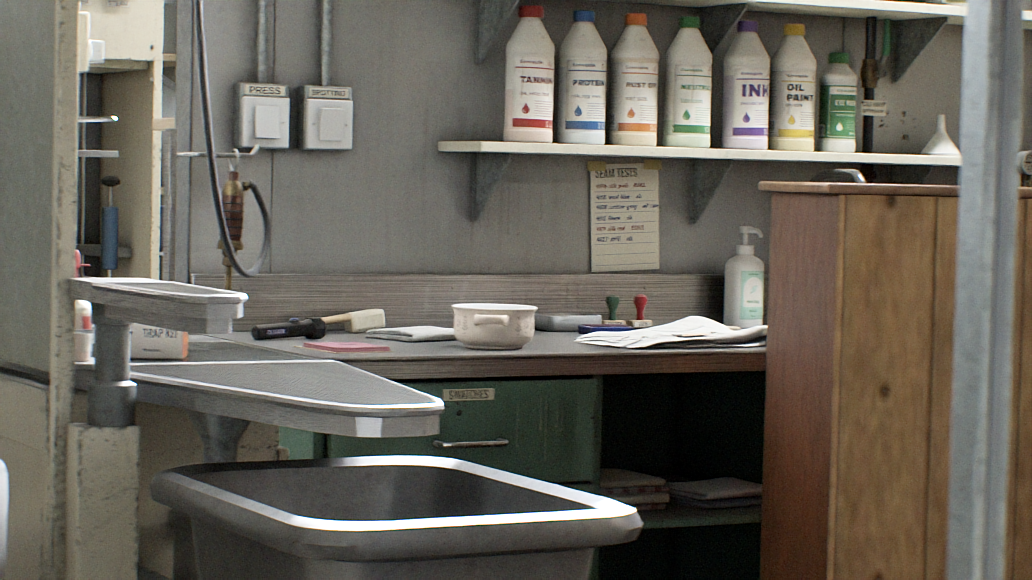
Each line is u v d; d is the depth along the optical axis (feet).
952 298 10.639
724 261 14.772
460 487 9.450
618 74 13.933
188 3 13.012
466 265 13.890
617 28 14.297
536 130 13.548
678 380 14.564
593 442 12.236
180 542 9.767
